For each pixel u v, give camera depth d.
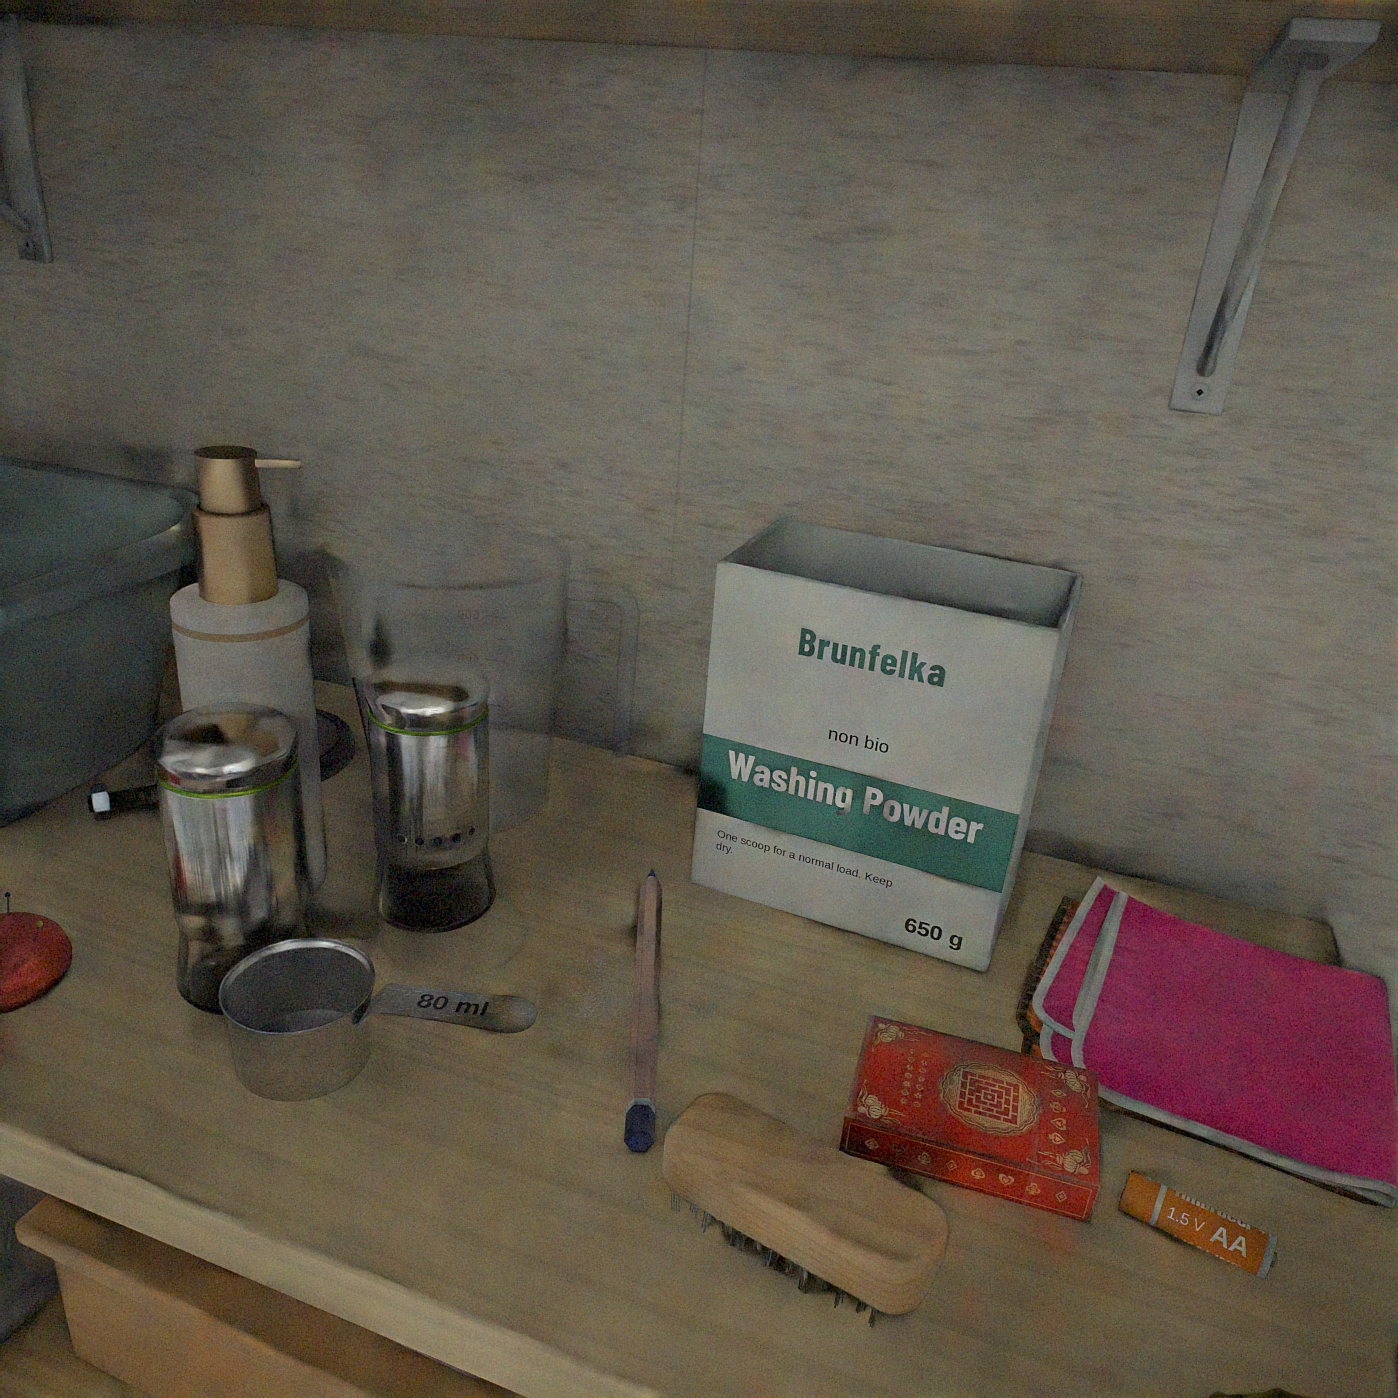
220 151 0.668
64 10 0.634
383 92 0.621
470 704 0.484
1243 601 0.566
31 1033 0.446
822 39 0.479
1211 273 0.514
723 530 0.648
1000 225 0.541
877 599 0.480
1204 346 0.510
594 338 0.632
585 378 0.642
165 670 0.752
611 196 0.599
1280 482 0.541
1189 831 0.619
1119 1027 0.477
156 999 0.468
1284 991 0.507
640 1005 0.473
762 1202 0.359
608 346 0.630
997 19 0.385
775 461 0.622
